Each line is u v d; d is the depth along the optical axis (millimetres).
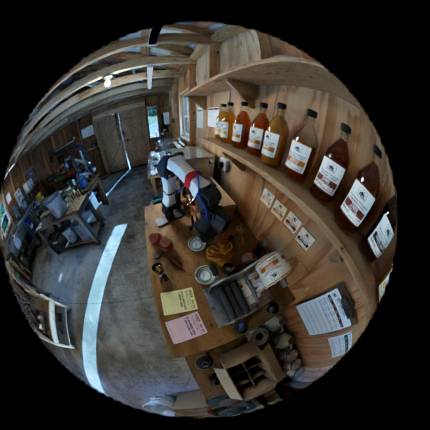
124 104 2235
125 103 2225
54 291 894
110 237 1778
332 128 157
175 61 625
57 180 2180
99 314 935
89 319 843
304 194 248
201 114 1134
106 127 2502
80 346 496
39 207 1479
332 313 203
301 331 352
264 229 636
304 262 397
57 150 1851
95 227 1724
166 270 579
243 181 716
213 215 428
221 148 503
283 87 221
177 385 467
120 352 664
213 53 385
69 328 612
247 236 729
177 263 585
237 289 401
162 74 997
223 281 395
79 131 2071
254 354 306
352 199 122
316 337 240
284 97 250
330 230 164
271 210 555
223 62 438
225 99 563
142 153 3599
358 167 126
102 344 664
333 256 209
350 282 172
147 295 1220
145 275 1396
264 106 287
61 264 1268
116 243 1704
